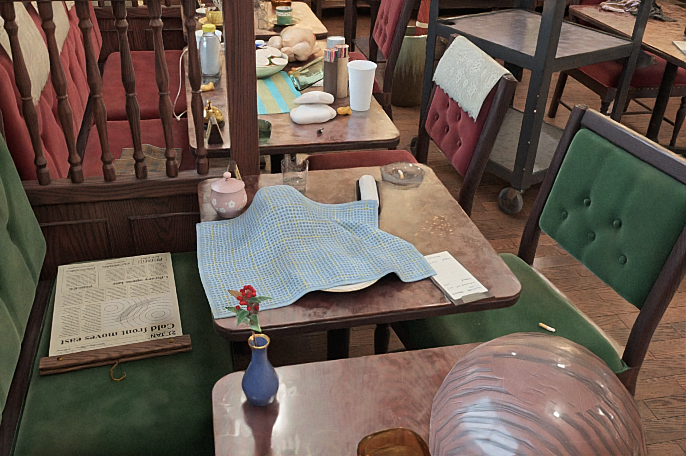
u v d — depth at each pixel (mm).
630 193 1554
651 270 1509
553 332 1579
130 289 1623
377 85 3142
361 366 1119
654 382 2041
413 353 1151
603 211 1620
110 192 1718
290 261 1334
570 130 1755
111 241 1804
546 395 252
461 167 2092
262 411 1026
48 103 1999
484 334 1567
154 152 2293
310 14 3144
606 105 3349
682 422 1907
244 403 1039
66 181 1706
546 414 249
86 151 2338
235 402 1040
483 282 1338
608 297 2406
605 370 270
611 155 1619
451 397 273
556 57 2578
